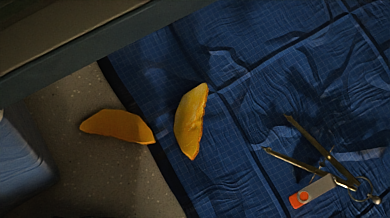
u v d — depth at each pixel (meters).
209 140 0.843
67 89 0.864
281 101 0.856
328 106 0.853
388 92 0.858
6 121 0.565
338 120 0.848
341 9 0.891
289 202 0.819
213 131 0.846
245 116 0.851
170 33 0.880
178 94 0.860
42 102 0.860
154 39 0.880
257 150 0.838
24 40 0.320
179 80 0.865
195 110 0.833
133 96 0.858
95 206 0.822
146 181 0.830
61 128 0.850
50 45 0.319
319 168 0.814
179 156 0.836
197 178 0.829
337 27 0.884
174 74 0.867
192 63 0.870
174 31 0.881
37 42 0.320
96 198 0.824
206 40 0.873
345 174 0.809
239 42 0.878
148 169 0.834
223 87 0.861
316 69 0.866
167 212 0.819
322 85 0.860
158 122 0.849
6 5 0.315
